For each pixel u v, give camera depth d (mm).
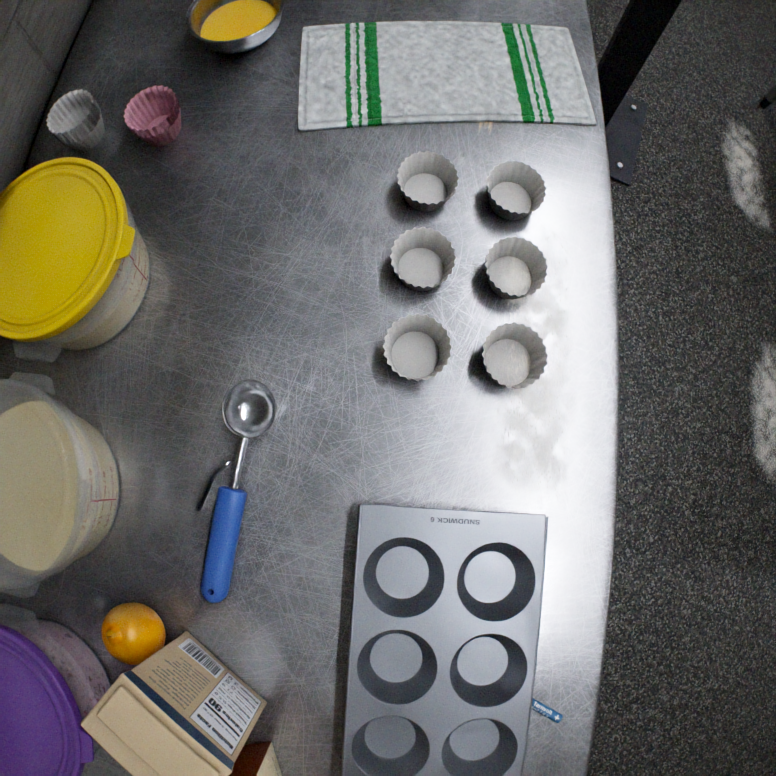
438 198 591
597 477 546
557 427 553
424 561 527
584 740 499
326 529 531
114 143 598
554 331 570
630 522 1426
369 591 496
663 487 1443
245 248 577
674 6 1032
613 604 1387
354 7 640
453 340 565
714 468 1455
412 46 624
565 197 597
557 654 515
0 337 554
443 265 578
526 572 509
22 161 593
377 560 525
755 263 1570
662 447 1462
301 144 600
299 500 535
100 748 480
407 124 607
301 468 540
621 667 1357
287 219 583
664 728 1325
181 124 603
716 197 1604
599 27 1714
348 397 553
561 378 562
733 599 1392
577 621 521
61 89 614
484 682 508
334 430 547
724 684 1347
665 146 1629
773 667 1355
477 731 499
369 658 509
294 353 559
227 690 452
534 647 485
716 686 1346
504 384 528
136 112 574
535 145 608
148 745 334
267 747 476
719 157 1634
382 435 548
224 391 551
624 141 1610
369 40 625
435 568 513
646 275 1546
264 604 517
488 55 625
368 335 564
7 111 537
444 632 486
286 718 497
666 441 1465
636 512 1430
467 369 561
